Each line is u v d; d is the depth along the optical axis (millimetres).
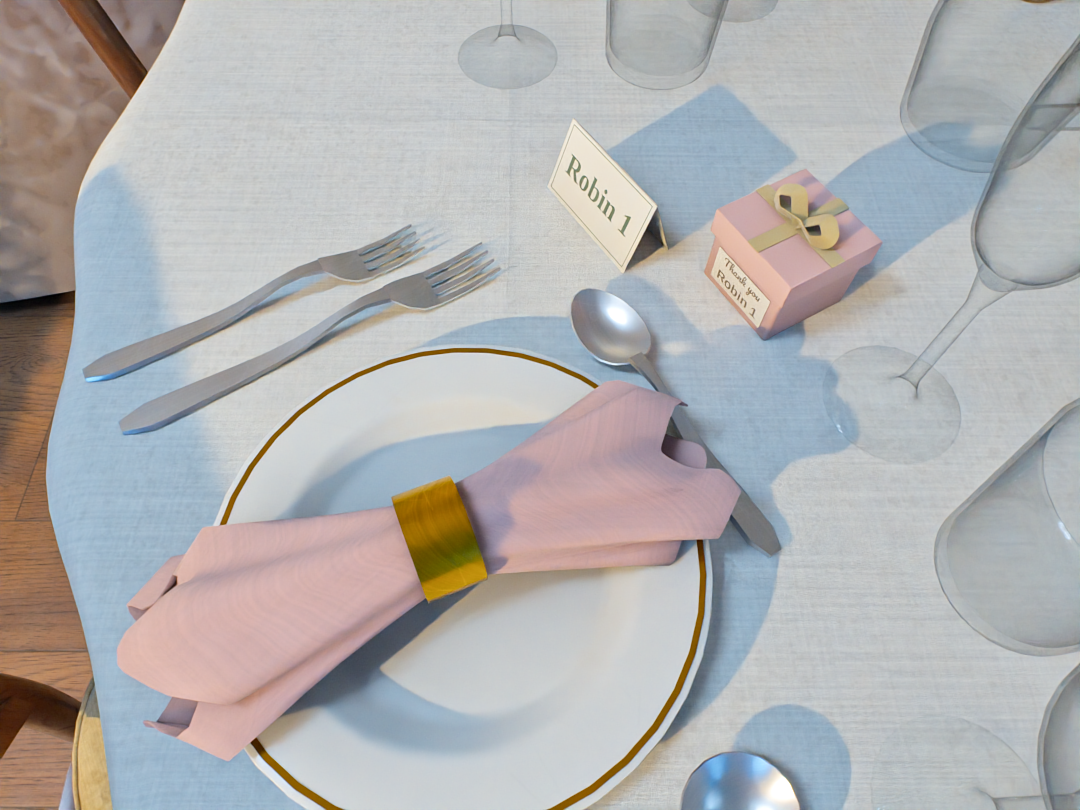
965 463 349
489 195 431
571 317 377
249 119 461
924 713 295
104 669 304
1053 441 355
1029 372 374
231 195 430
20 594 1075
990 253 412
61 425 360
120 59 730
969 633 310
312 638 265
